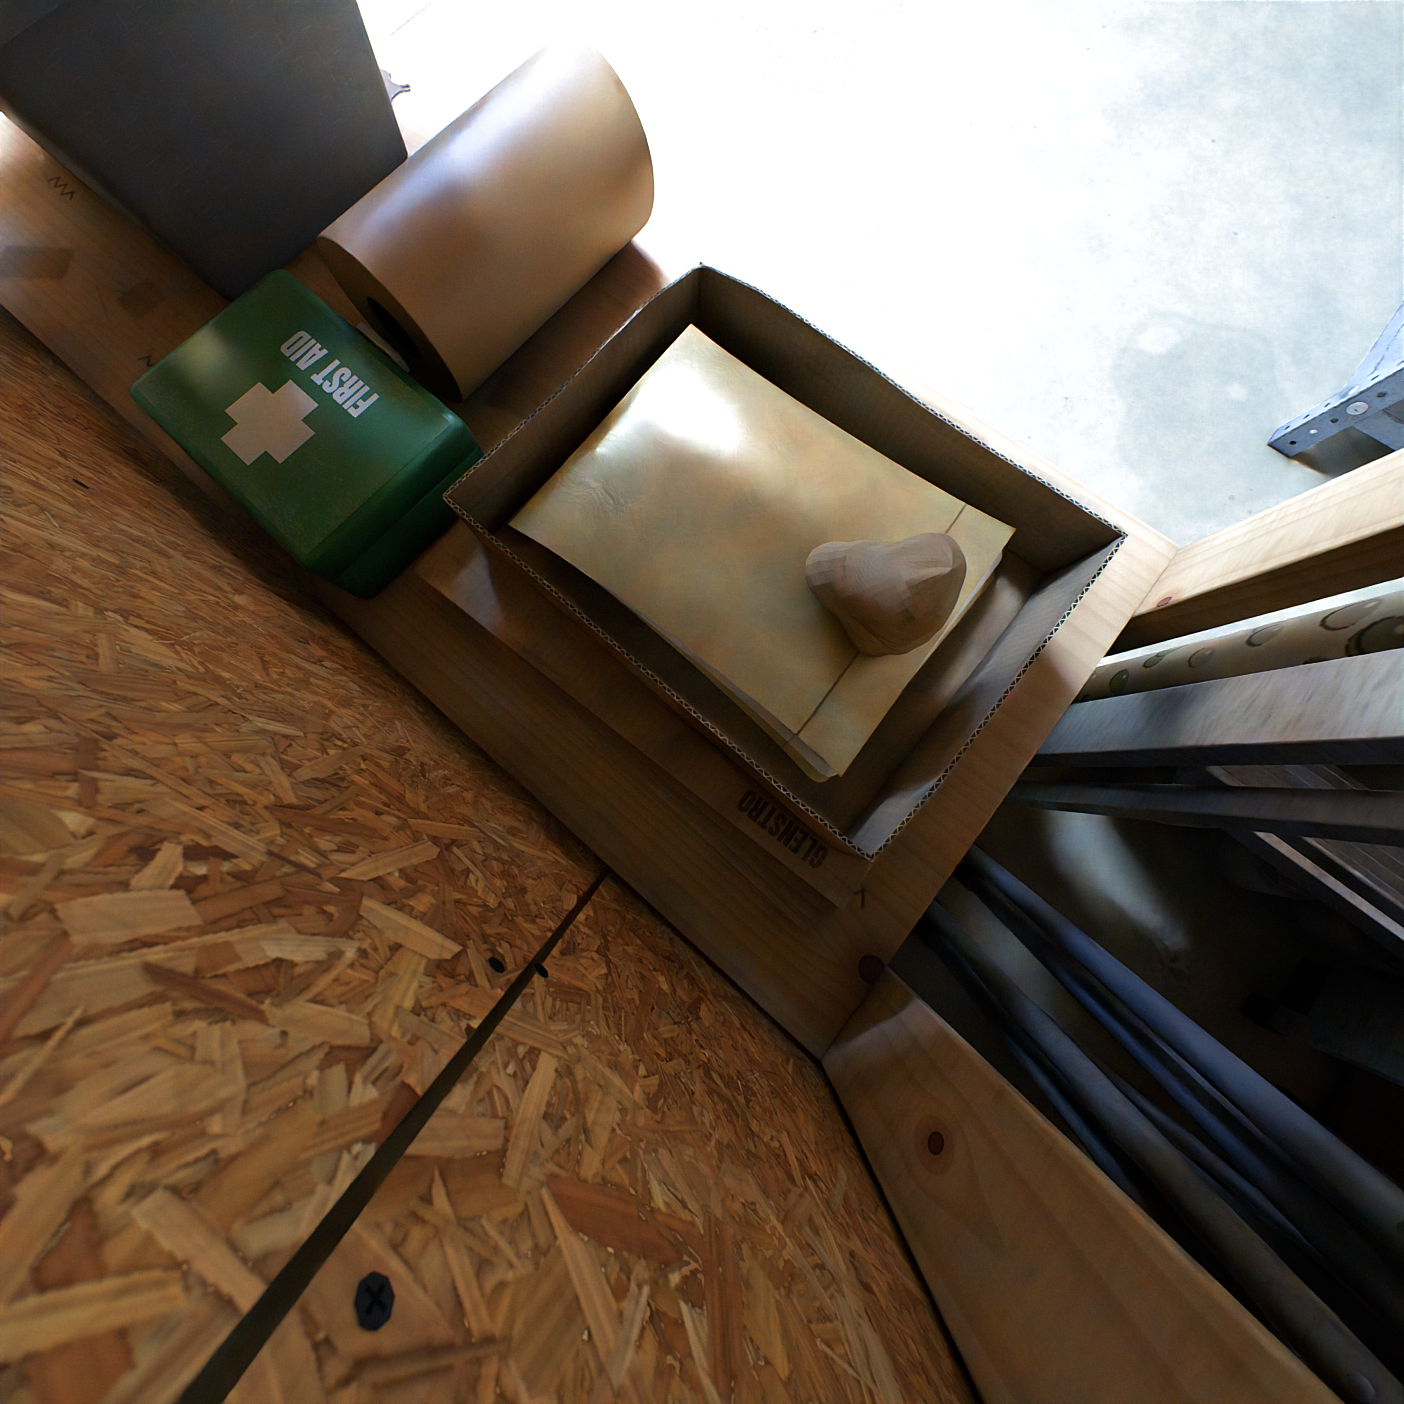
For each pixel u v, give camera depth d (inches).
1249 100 35.28
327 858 7.10
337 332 17.37
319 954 5.63
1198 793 14.64
